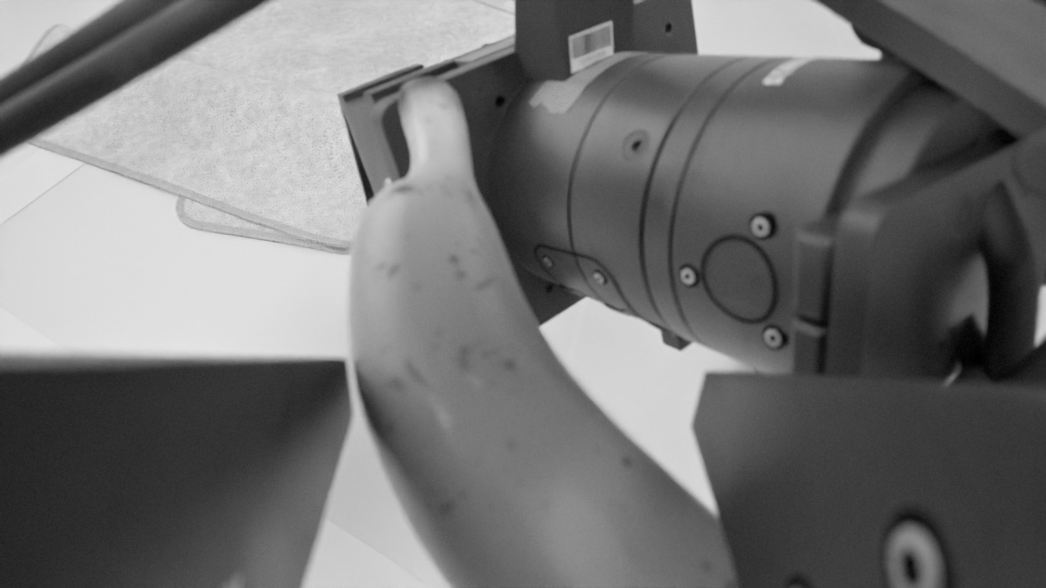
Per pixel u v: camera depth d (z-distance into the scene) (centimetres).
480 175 16.9
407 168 15.7
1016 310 10.2
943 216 9.5
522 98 16.5
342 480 29.8
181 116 41.4
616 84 14.6
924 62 9.5
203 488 5.0
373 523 28.8
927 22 9.5
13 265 35.1
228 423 5.5
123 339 33.0
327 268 36.7
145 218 37.7
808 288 9.7
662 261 12.8
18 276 34.7
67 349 32.4
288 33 48.3
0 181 38.4
